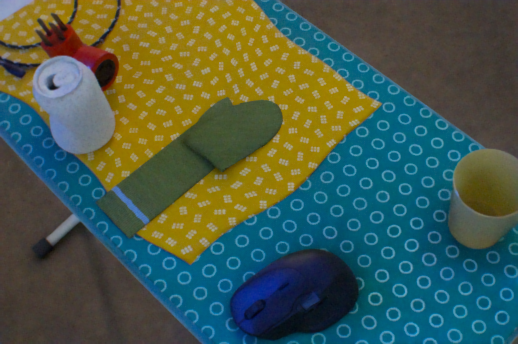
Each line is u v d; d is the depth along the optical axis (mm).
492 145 1926
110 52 905
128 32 976
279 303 739
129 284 1733
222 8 995
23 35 977
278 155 874
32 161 877
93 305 1705
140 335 1667
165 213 835
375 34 2126
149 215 831
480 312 769
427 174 859
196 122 899
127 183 853
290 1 2197
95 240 1794
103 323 1682
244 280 793
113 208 836
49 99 789
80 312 1696
